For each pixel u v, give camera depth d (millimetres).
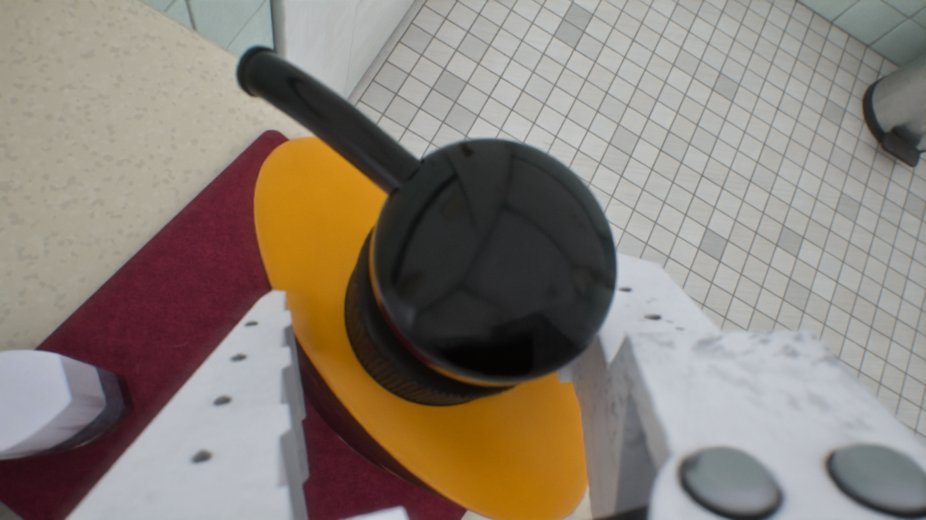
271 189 113
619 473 62
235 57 262
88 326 217
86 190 232
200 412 68
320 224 109
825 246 1355
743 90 1412
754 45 1453
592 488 81
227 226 237
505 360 66
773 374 52
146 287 225
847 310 1325
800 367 53
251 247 237
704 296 1254
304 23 678
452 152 71
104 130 239
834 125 1447
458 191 68
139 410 215
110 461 209
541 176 71
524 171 70
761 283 1293
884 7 1437
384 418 105
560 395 113
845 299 1331
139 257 227
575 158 1267
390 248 67
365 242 85
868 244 1383
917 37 1460
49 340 214
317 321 107
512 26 1312
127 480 58
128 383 216
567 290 68
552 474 110
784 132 1409
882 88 1438
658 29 1400
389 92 1208
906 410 1296
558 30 1337
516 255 66
